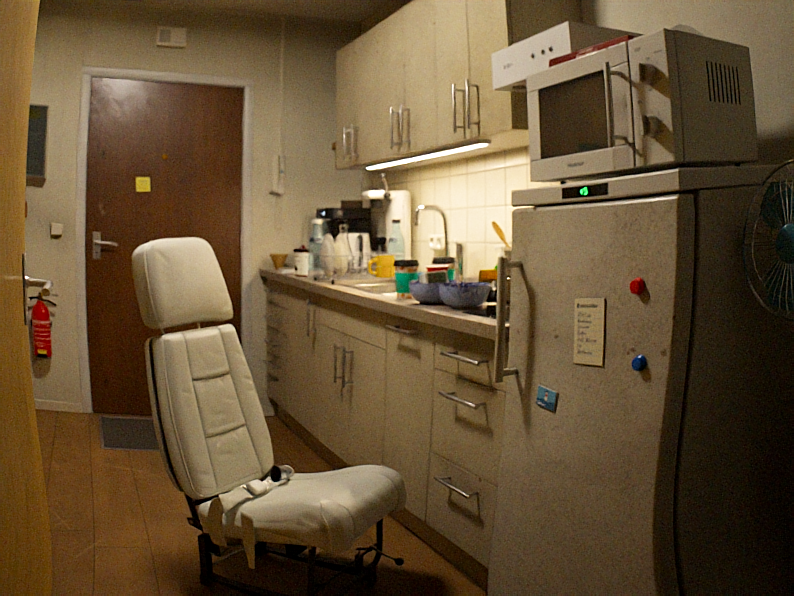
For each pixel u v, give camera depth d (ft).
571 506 3.715
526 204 4.900
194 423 5.484
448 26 8.211
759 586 3.164
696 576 3.033
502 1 7.092
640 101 3.976
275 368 11.400
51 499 6.518
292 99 13.231
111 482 7.494
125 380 11.199
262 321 12.219
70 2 12.150
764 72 4.803
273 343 11.608
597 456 3.619
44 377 10.642
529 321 4.655
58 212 11.391
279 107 13.117
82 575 4.934
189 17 12.864
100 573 5.002
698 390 3.266
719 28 5.362
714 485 3.200
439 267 7.306
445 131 8.106
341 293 8.300
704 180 3.513
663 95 3.782
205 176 12.461
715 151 3.809
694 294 3.386
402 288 7.300
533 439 4.319
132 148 12.114
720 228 3.509
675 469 3.170
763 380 3.485
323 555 5.818
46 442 8.657
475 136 7.444
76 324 11.083
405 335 6.817
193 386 5.751
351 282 9.508
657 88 3.837
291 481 5.632
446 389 5.879
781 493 3.369
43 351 10.397
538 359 4.470
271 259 12.509
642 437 3.284
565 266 4.354
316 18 13.707
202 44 12.852
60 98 11.783
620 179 3.942
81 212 11.538
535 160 4.994
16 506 2.196
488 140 7.590
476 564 5.110
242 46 13.102
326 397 8.871
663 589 2.946
